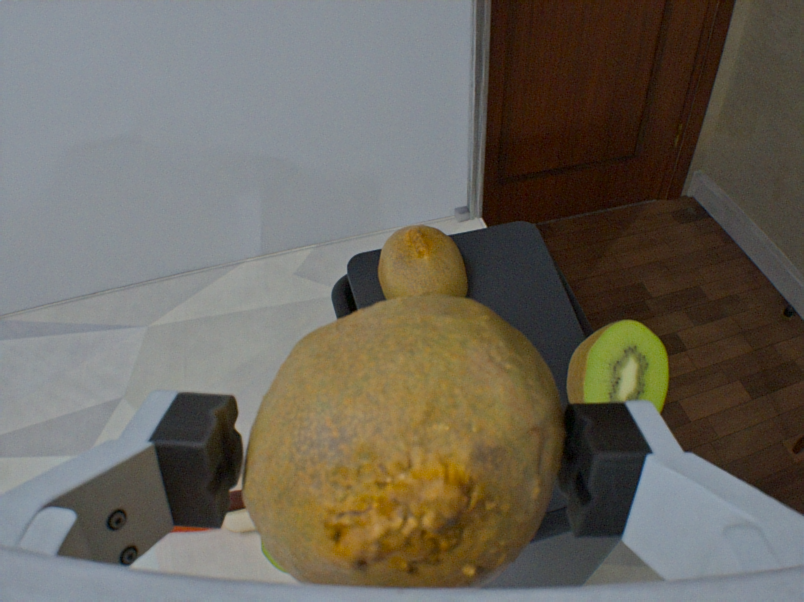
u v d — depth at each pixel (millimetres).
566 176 1844
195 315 814
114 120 679
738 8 1517
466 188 896
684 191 2026
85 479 74
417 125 795
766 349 1540
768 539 63
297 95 721
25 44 580
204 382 732
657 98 1700
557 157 1779
